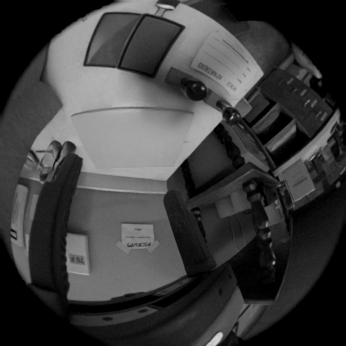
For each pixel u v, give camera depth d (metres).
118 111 0.140
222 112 0.125
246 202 0.229
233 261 0.299
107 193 0.297
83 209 0.235
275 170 0.597
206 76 0.114
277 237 0.288
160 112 0.159
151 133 0.195
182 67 0.101
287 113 0.466
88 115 0.127
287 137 0.545
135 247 0.256
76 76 0.067
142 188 0.345
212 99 0.135
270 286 0.069
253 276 0.143
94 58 0.057
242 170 0.171
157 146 0.229
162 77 0.113
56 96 0.071
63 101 0.089
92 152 0.201
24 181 0.123
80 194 0.249
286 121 0.606
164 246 0.296
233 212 0.287
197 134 0.226
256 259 0.225
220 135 0.274
